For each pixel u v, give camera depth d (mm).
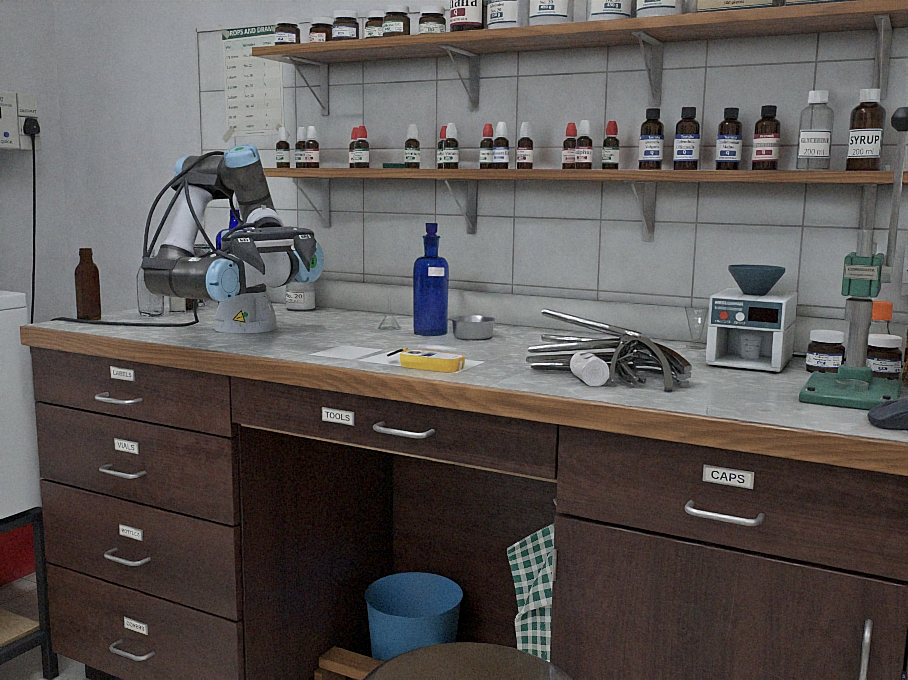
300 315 2052
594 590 1326
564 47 1799
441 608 2084
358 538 2049
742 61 1662
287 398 1555
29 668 2111
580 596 1339
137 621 1832
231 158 1570
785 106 1638
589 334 1848
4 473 1905
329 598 1965
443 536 2118
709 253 1743
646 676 1306
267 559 1757
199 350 1613
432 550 2139
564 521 1333
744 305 1482
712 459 1212
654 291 1806
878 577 1142
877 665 1149
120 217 2503
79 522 1877
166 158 2388
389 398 1428
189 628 1762
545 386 1355
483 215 1964
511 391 1323
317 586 1920
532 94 1868
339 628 2013
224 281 1532
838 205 1620
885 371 1432
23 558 2592
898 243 1583
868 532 1130
